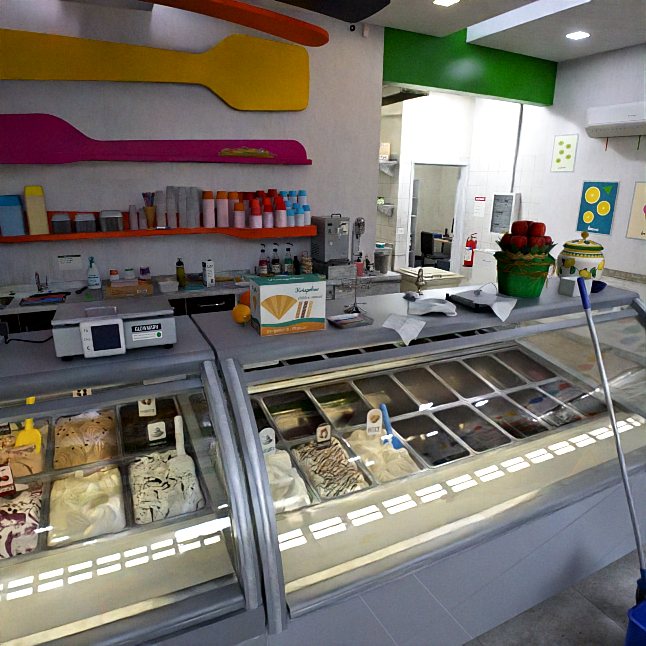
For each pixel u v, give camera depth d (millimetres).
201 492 1571
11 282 3558
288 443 1999
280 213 3979
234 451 1261
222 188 4068
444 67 4672
